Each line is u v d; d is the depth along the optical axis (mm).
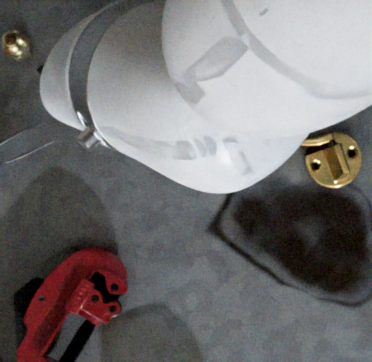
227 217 617
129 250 616
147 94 376
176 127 371
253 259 615
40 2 621
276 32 253
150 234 616
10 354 613
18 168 617
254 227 616
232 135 370
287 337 614
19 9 621
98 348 613
